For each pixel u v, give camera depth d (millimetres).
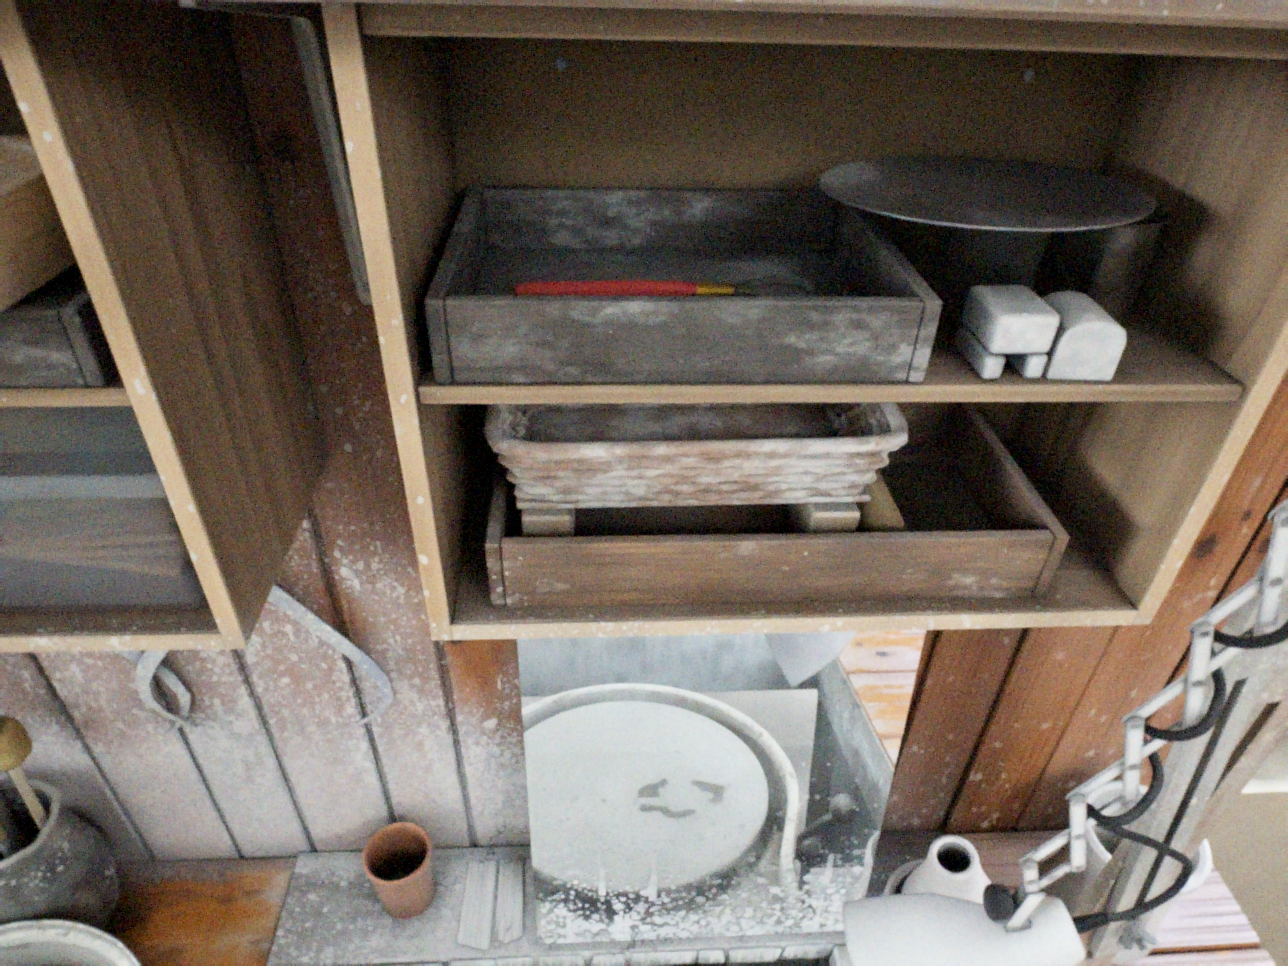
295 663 787
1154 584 501
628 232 538
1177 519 480
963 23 318
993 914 551
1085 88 515
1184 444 473
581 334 393
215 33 456
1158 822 626
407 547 711
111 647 486
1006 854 1002
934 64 503
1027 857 526
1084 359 418
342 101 320
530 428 564
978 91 513
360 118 324
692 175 535
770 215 537
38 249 389
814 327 398
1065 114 524
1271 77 407
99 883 859
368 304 577
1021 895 559
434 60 456
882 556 495
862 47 495
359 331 592
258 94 498
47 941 798
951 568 503
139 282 378
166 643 486
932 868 791
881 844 999
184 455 419
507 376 404
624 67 495
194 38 432
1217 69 443
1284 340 406
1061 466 600
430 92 444
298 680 801
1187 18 275
